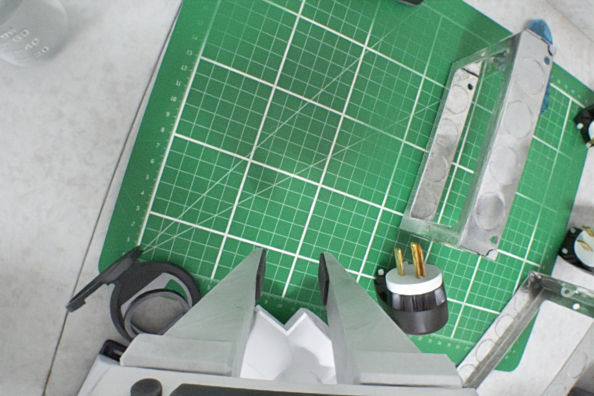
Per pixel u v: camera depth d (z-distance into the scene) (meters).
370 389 0.074
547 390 0.225
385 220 0.261
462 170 0.272
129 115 0.215
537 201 0.295
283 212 0.242
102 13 0.204
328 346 0.212
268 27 0.226
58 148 0.207
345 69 0.241
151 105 0.215
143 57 0.213
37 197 0.207
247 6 0.221
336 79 0.241
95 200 0.216
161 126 0.218
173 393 0.054
